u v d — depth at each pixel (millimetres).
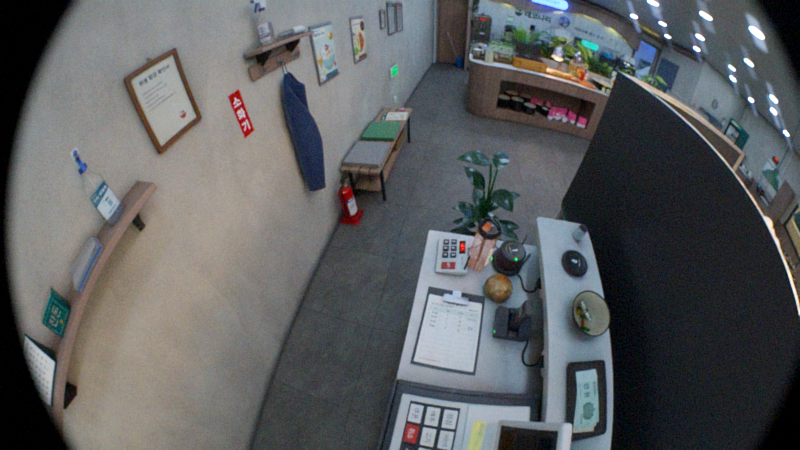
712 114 2643
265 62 886
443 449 380
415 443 401
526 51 2967
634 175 589
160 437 357
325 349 1484
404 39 3142
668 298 390
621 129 645
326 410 1211
